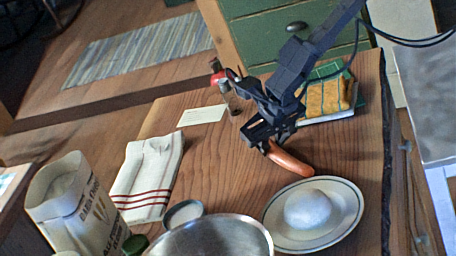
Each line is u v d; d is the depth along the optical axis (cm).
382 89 149.5
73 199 117.5
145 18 519.5
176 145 159.6
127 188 152.6
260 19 279.6
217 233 115.7
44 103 456.9
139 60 454.2
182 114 174.0
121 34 507.0
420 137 130.4
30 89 487.9
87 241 120.6
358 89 152.5
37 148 404.4
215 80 332.5
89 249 121.5
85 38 533.4
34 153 400.4
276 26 280.2
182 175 150.8
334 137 140.9
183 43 449.4
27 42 581.4
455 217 131.1
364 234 114.9
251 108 163.5
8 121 446.4
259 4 275.4
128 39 494.3
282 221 124.6
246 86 135.4
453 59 147.9
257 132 132.8
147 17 519.2
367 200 121.5
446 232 133.5
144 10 535.0
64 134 406.1
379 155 130.6
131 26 516.2
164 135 168.6
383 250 110.6
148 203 145.1
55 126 420.2
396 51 159.7
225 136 157.4
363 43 277.7
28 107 461.7
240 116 162.3
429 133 130.3
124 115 396.7
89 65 481.3
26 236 290.3
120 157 357.8
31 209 117.2
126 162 162.0
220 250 116.7
